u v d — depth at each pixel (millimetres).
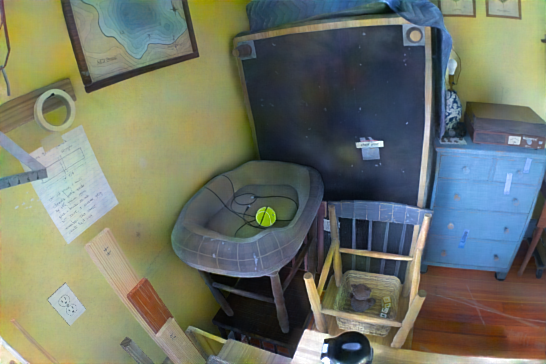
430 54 894
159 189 976
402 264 1419
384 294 1118
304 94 1187
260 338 1102
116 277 749
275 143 1378
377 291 1130
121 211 833
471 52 1386
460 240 1527
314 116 1222
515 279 1474
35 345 518
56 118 617
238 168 1231
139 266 905
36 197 585
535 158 1102
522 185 1198
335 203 1178
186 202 1111
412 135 1076
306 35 1051
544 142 1057
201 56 1109
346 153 1245
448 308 1476
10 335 495
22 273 547
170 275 1044
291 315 1172
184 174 1089
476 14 1257
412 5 834
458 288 1576
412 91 990
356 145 1204
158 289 987
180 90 1025
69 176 667
